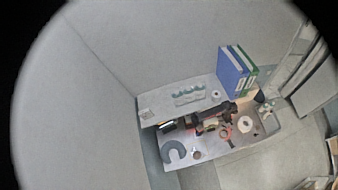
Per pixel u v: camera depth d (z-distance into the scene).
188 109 0.930
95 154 0.417
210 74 0.992
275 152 1.825
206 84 0.969
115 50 0.559
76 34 0.333
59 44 0.240
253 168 1.836
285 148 1.798
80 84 0.394
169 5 0.389
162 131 1.317
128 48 0.582
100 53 0.531
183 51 0.723
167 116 0.939
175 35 0.586
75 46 0.343
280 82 2.176
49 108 0.227
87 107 0.430
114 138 0.598
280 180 1.655
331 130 1.480
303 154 1.661
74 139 0.323
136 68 0.756
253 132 1.174
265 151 1.872
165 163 1.231
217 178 1.902
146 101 1.008
